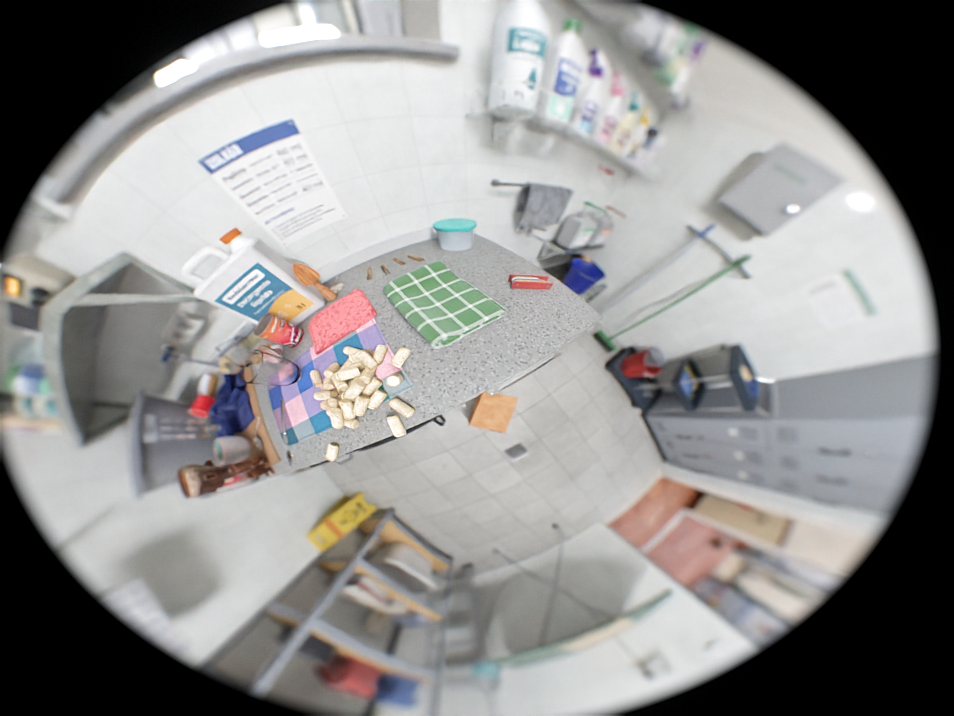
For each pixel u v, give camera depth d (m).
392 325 0.327
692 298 0.463
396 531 0.589
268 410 0.255
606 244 0.754
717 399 0.393
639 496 0.639
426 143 0.125
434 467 0.936
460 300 0.302
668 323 0.706
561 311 0.333
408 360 0.298
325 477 0.818
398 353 0.280
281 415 0.247
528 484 0.854
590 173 0.263
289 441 0.229
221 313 0.220
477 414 0.857
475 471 0.920
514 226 0.553
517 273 0.380
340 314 0.328
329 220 0.239
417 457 0.966
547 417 1.050
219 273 0.101
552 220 0.497
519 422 1.048
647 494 0.627
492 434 1.024
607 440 0.933
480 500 0.817
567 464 0.893
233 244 0.095
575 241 0.627
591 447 0.927
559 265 1.071
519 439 1.001
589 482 0.802
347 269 0.418
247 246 0.111
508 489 0.847
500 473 0.906
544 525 0.666
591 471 0.842
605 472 0.819
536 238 0.555
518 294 0.351
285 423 0.244
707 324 0.436
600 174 0.260
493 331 0.316
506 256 0.411
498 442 1.000
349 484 0.844
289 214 0.161
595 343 1.252
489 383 0.280
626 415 0.994
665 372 0.879
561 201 0.386
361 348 0.309
